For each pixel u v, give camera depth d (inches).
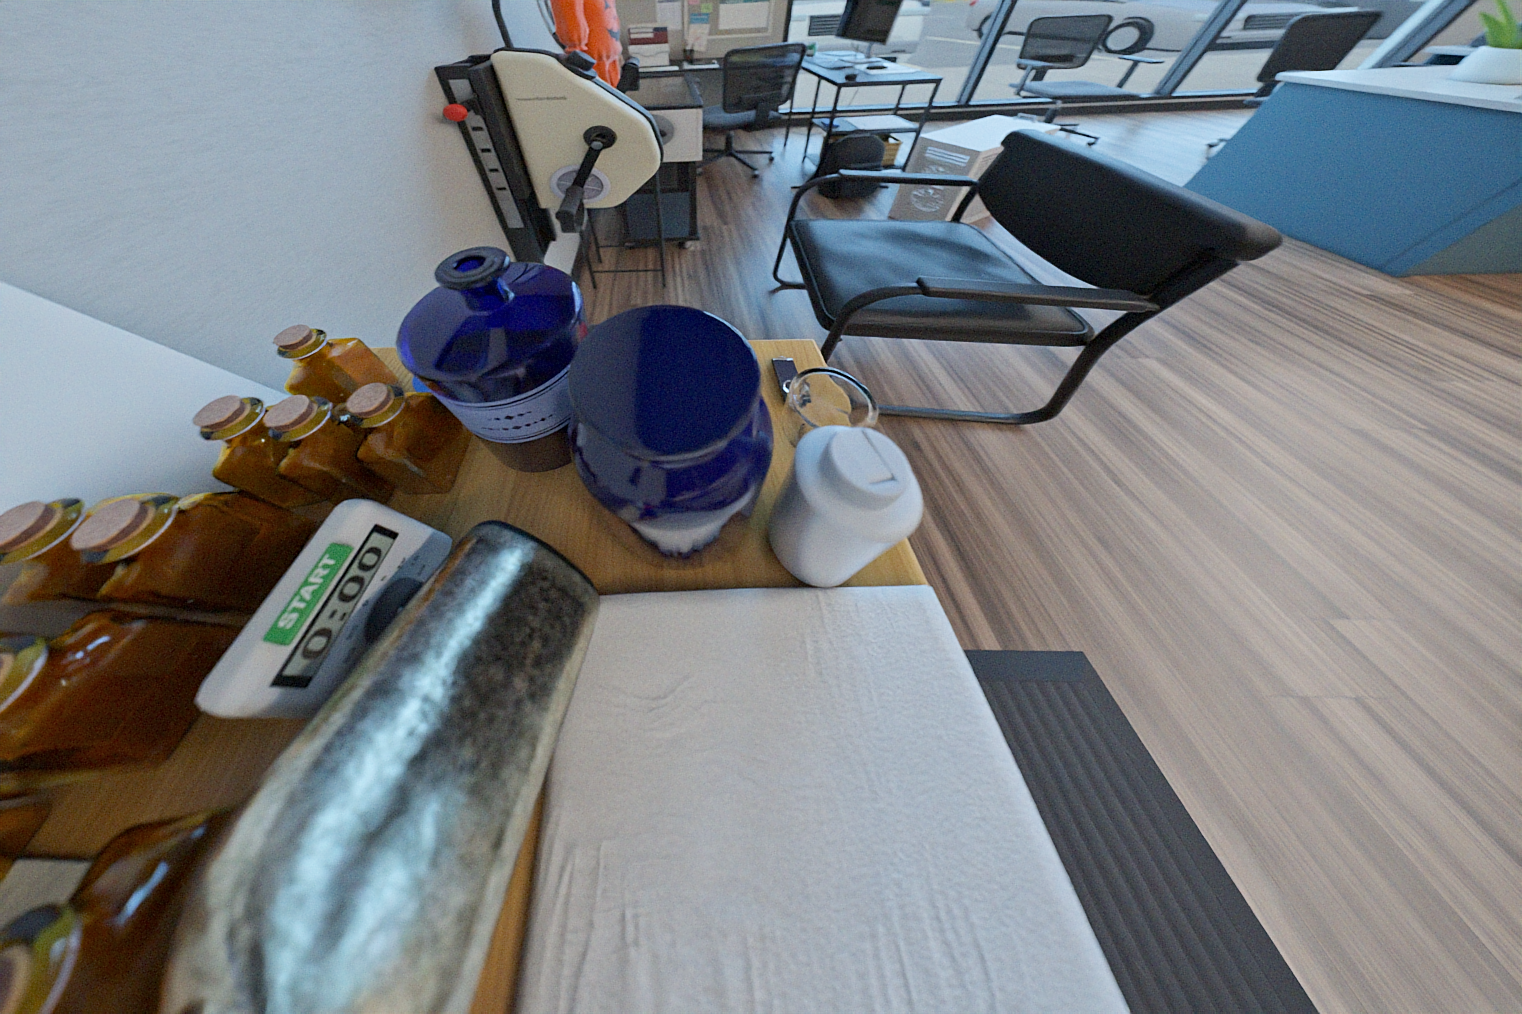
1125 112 127.49
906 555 9.51
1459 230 51.87
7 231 9.51
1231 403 41.51
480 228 33.30
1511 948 18.23
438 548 9.65
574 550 9.91
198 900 4.20
